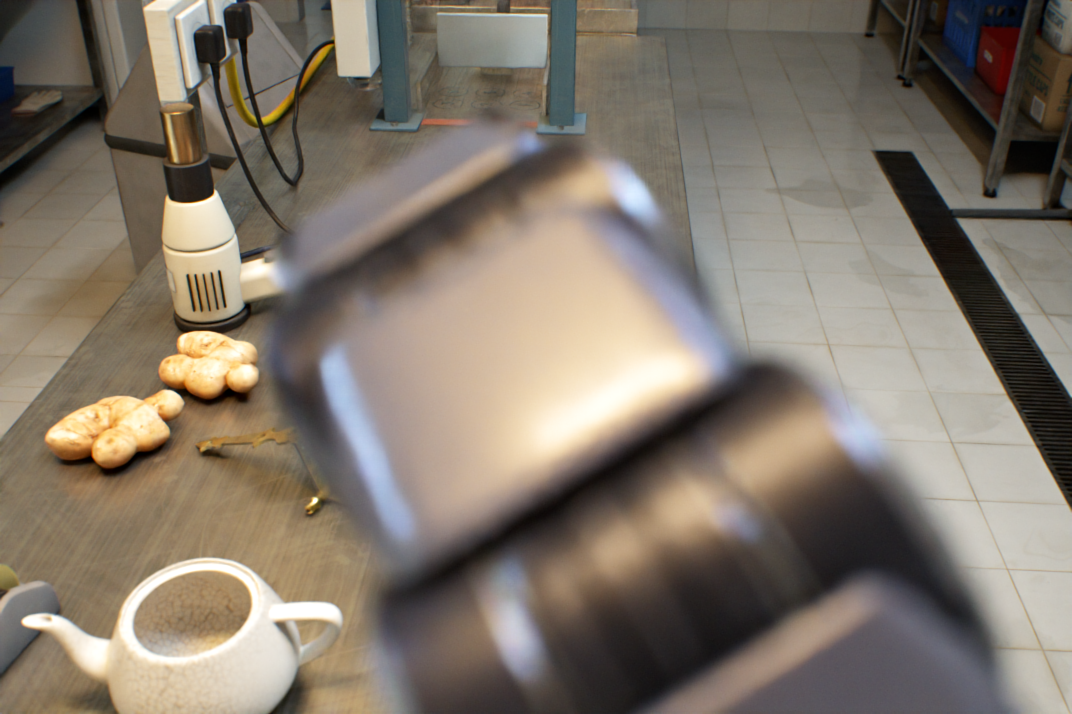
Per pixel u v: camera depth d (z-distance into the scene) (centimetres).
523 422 12.6
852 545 10.8
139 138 220.9
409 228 16.2
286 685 71.5
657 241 14.5
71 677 76.0
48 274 306.8
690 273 14.6
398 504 12.6
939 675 10.3
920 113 428.4
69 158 386.4
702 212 343.7
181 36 120.7
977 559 203.6
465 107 184.4
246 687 68.6
